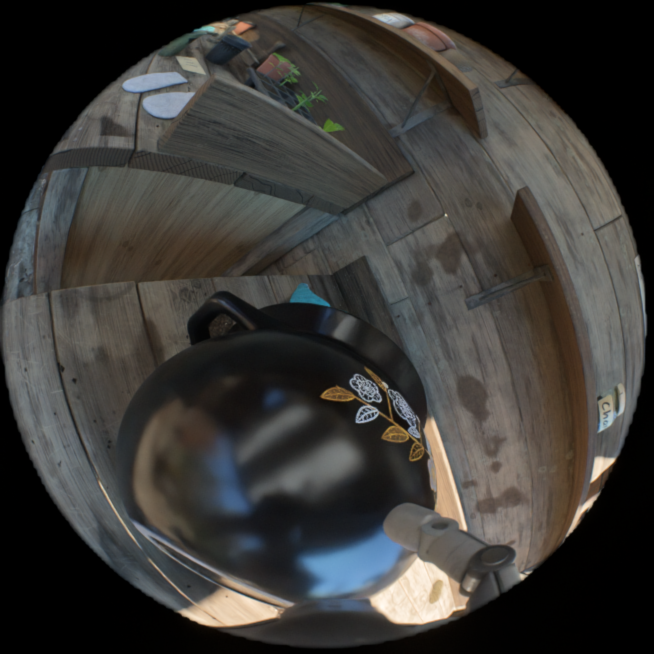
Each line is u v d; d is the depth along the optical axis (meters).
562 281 0.283
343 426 0.120
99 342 0.231
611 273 0.336
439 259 0.549
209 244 0.589
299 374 0.135
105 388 0.221
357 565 0.095
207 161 0.300
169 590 0.154
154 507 0.096
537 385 0.466
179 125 0.221
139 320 0.277
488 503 0.538
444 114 0.472
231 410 0.115
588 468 0.256
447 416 0.583
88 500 0.154
